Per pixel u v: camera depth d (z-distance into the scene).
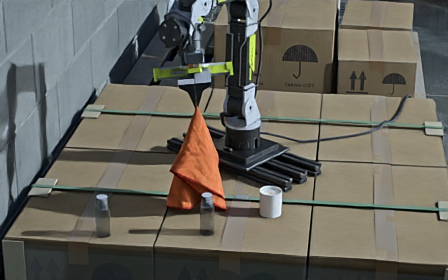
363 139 2.931
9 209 2.534
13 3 2.476
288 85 3.440
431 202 2.560
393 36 3.626
